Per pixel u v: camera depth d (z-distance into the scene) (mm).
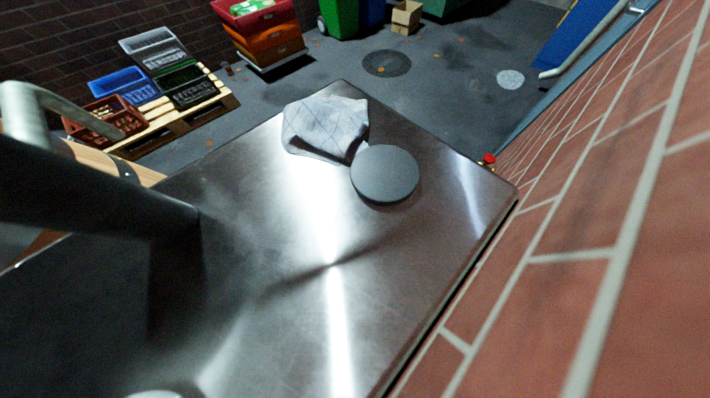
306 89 1962
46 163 144
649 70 258
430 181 296
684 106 151
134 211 196
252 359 196
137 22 1557
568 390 82
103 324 211
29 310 218
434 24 2627
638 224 111
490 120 1732
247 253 246
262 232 260
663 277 84
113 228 188
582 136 281
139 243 253
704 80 155
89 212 167
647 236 102
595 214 144
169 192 290
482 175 301
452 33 2504
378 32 2528
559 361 93
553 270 138
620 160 167
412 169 283
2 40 1237
